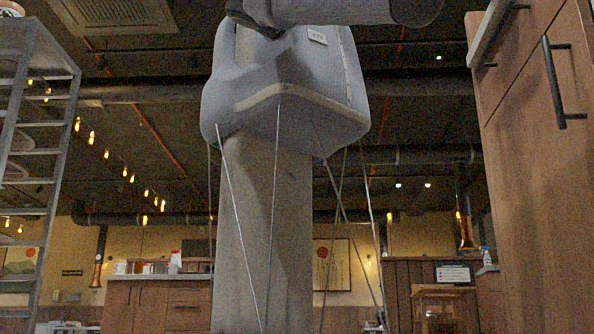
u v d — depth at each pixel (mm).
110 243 9830
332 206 9414
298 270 1481
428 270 4723
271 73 1362
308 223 1571
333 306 9103
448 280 4664
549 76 793
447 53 4844
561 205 852
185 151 7074
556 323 877
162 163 7495
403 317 4583
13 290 9578
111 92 4938
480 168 7595
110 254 9748
